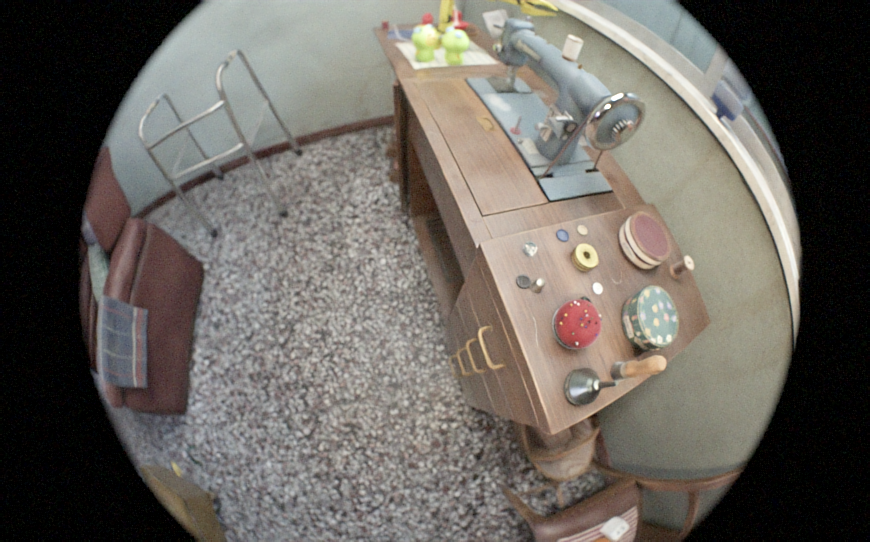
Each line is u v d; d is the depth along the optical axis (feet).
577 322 1.111
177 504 1.276
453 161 1.692
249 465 2.723
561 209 1.604
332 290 3.877
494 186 1.631
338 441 3.066
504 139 1.824
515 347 1.261
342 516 2.617
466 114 1.915
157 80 1.903
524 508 2.098
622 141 1.314
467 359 2.465
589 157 1.818
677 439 1.728
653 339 1.082
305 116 4.492
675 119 1.307
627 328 1.199
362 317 3.757
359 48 3.609
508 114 1.931
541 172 1.701
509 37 1.581
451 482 2.954
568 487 2.923
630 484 1.777
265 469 2.746
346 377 3.416
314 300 3.796
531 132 1.859
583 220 1.504
